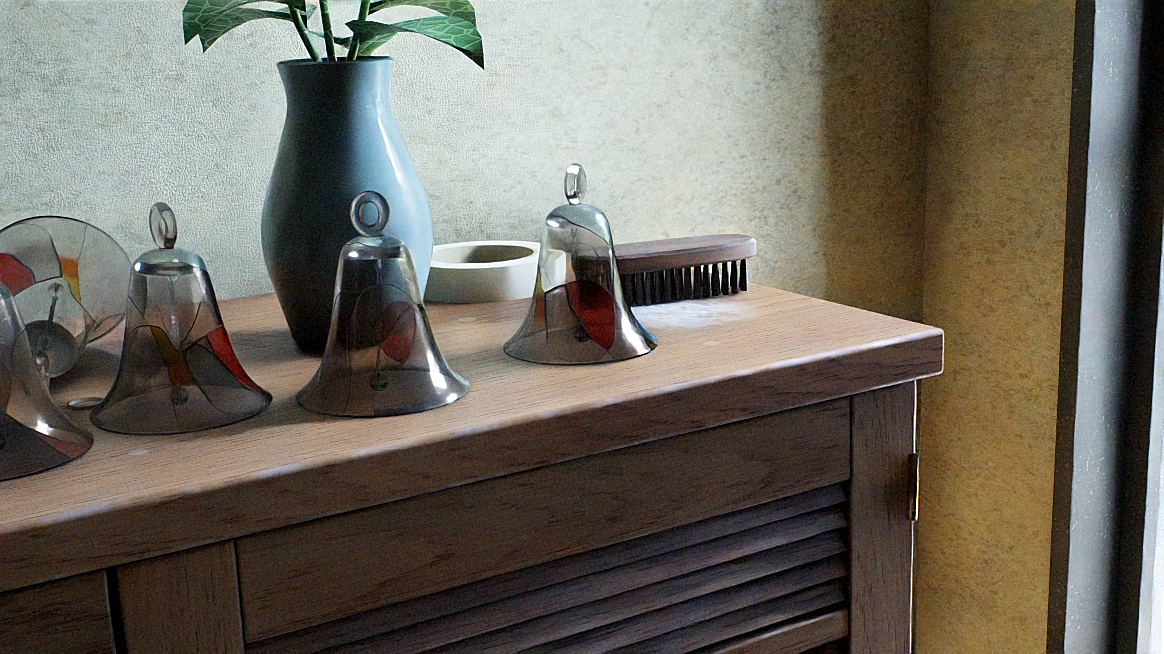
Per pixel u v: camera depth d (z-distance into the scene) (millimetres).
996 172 1322
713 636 836
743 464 818
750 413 800
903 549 903
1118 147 1240
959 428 1412
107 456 679
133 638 640
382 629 713
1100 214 1244
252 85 1022
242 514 647
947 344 1409
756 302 964
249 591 667
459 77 1109
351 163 839
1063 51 1237
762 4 1254
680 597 816
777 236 1311
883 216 1378
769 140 1286
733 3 1237
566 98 1164
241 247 1039
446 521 718
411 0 882
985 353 1368
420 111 1096
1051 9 1241
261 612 672
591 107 1178
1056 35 1240
